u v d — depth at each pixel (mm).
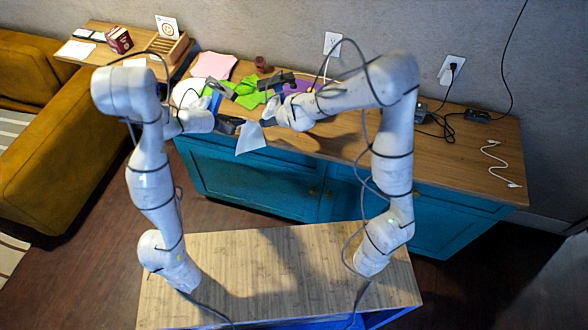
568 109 1318
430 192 1350
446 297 1819
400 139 690
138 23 1620
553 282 1859
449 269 1903
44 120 1690
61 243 1979
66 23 1767
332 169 1406
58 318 1751
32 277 1867
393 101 608
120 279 1867
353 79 639
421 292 1834
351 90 653
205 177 1857
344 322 1615
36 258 1928
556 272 1890
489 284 1856
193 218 2074
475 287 1847
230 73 1547
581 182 1621
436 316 1766
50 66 1776
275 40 1471
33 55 1677
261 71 1533
